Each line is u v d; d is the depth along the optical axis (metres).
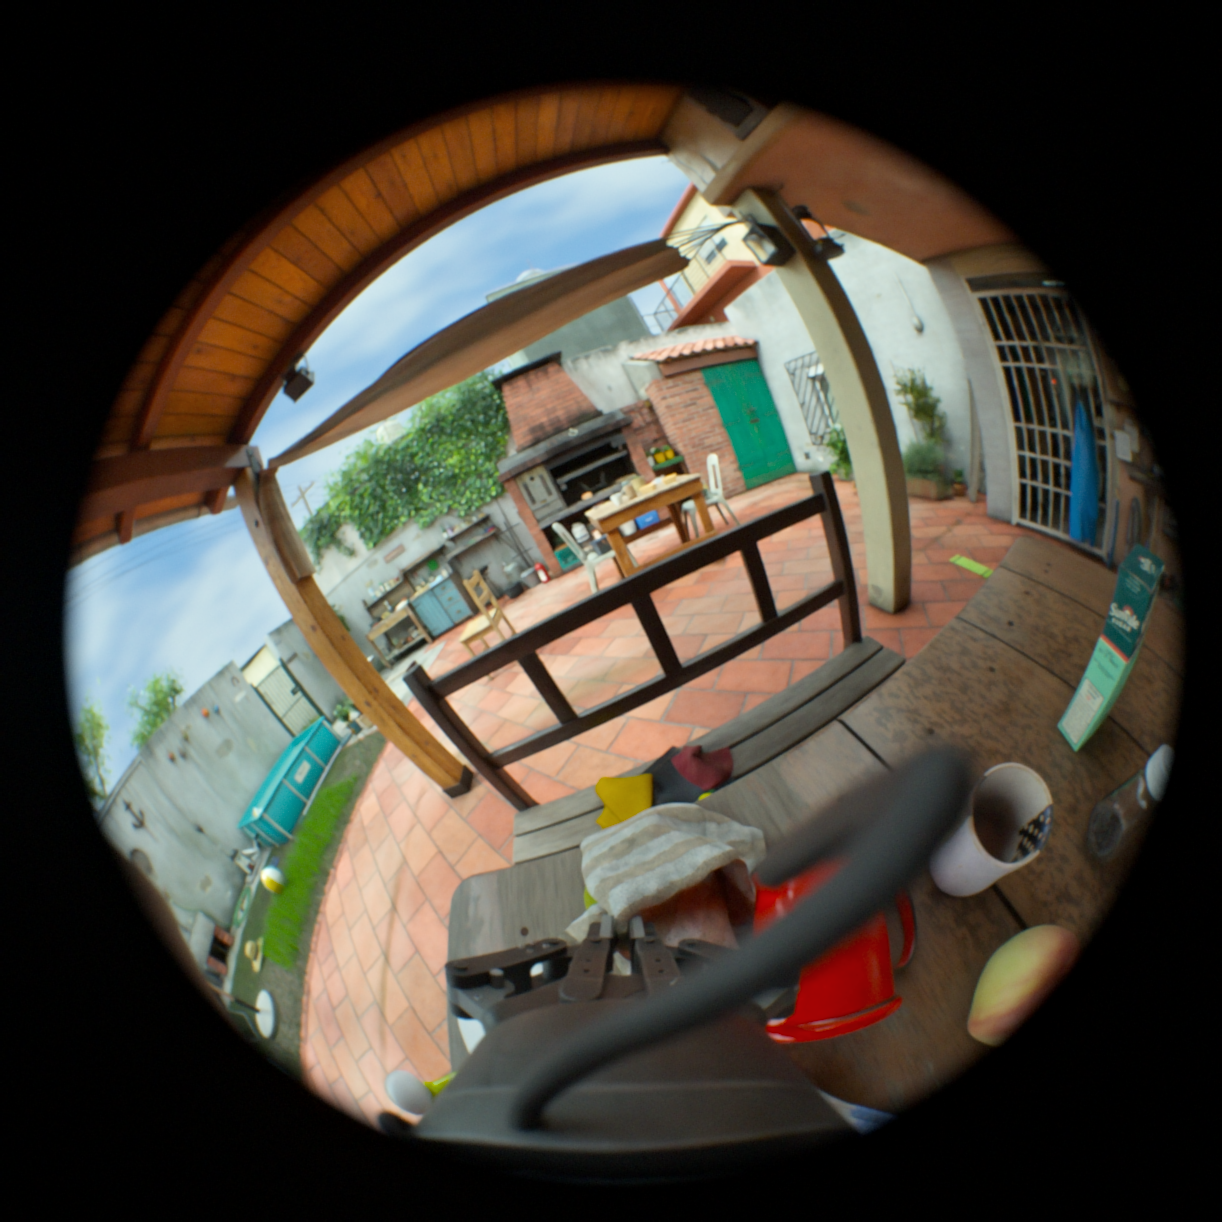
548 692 0.665
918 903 0.100
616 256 0.565
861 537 2.041
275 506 0.768
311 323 0.424
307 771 2.313
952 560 1.304
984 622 0.235
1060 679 0.114
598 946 0.092
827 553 2.071
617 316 5.663
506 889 0.249
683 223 3.582
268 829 1.423
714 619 2.004
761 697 1.319
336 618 1.112
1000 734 0.144
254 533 0.723
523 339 0.712
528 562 5.301
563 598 3.700
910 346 1.441
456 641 4.307
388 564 4.711
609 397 4.389
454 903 0.241
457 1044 0.081
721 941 0.125
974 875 0.065
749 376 3.840
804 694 0.705
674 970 0.066
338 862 1.236
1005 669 0.178
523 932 0.201
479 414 3.973
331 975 0.445
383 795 1.772
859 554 1.873
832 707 0.633
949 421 1.624
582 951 0.081
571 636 2.700
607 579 3.598
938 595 1.197
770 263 0.585
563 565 4.625
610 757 1.400
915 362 1.534
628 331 5.926
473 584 2.388
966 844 0.077
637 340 3.976
